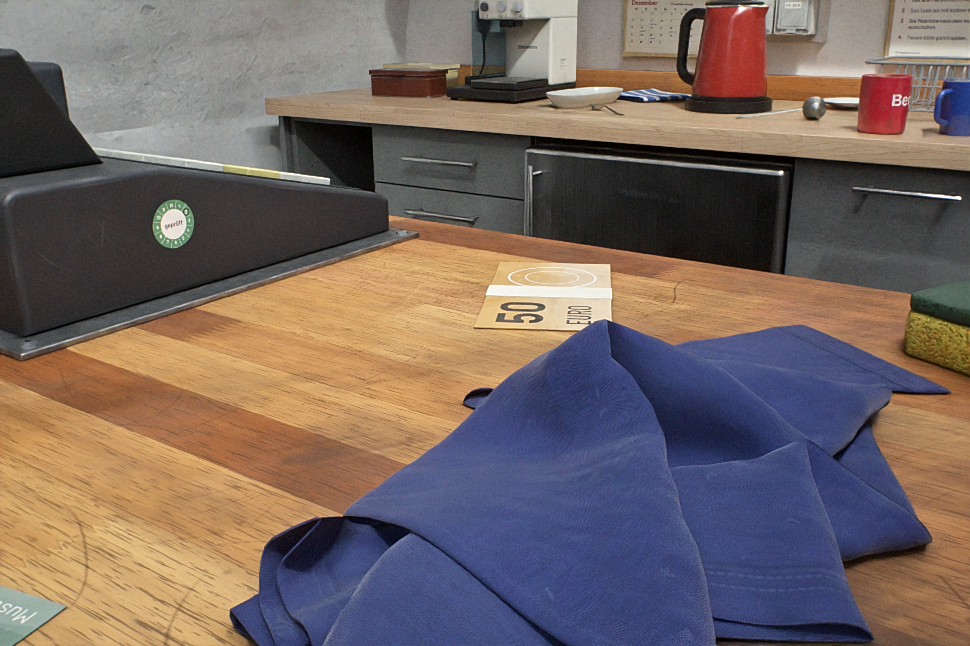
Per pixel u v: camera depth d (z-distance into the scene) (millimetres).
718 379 332
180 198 559
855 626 256
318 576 277
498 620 249
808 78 2115
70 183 501
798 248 1684
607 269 627
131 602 280
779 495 296
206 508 333
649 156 1782
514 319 528
